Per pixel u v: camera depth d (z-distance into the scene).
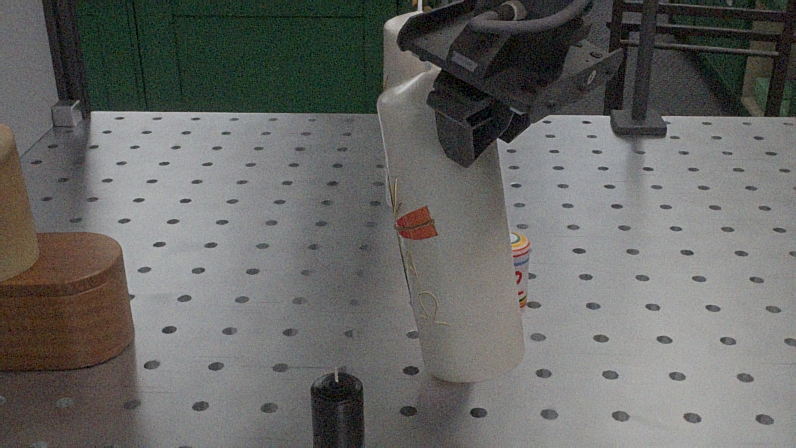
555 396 0.703
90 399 0.705
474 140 0.553
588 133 1.185
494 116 0.539
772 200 1.004
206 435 0.667
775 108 2.075
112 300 0.738
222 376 0.730
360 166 1.097
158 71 1.995
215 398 0.705
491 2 0.515
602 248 0.911
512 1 0.498
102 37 1.971
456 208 0.580
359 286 0.851
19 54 1.125
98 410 0.693
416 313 0.632
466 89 0.517
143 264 0.891
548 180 1.056
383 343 0.768
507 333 0.621
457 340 0.614
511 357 0.628
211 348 0.764
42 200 1.029
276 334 0.782
